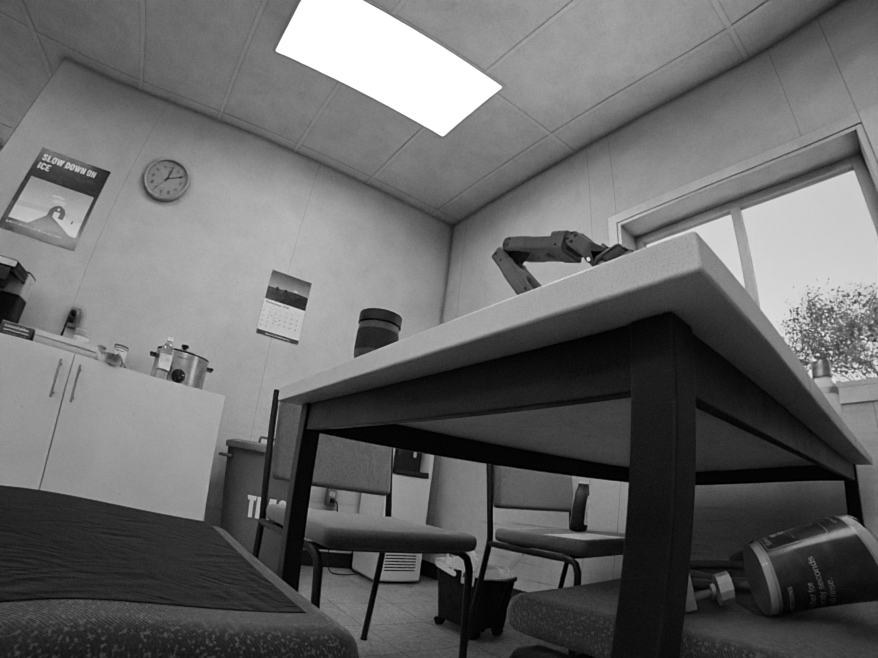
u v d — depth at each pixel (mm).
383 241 3266
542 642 1519
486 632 1628
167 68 2150
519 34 1891
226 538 523
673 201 1971
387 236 3295
